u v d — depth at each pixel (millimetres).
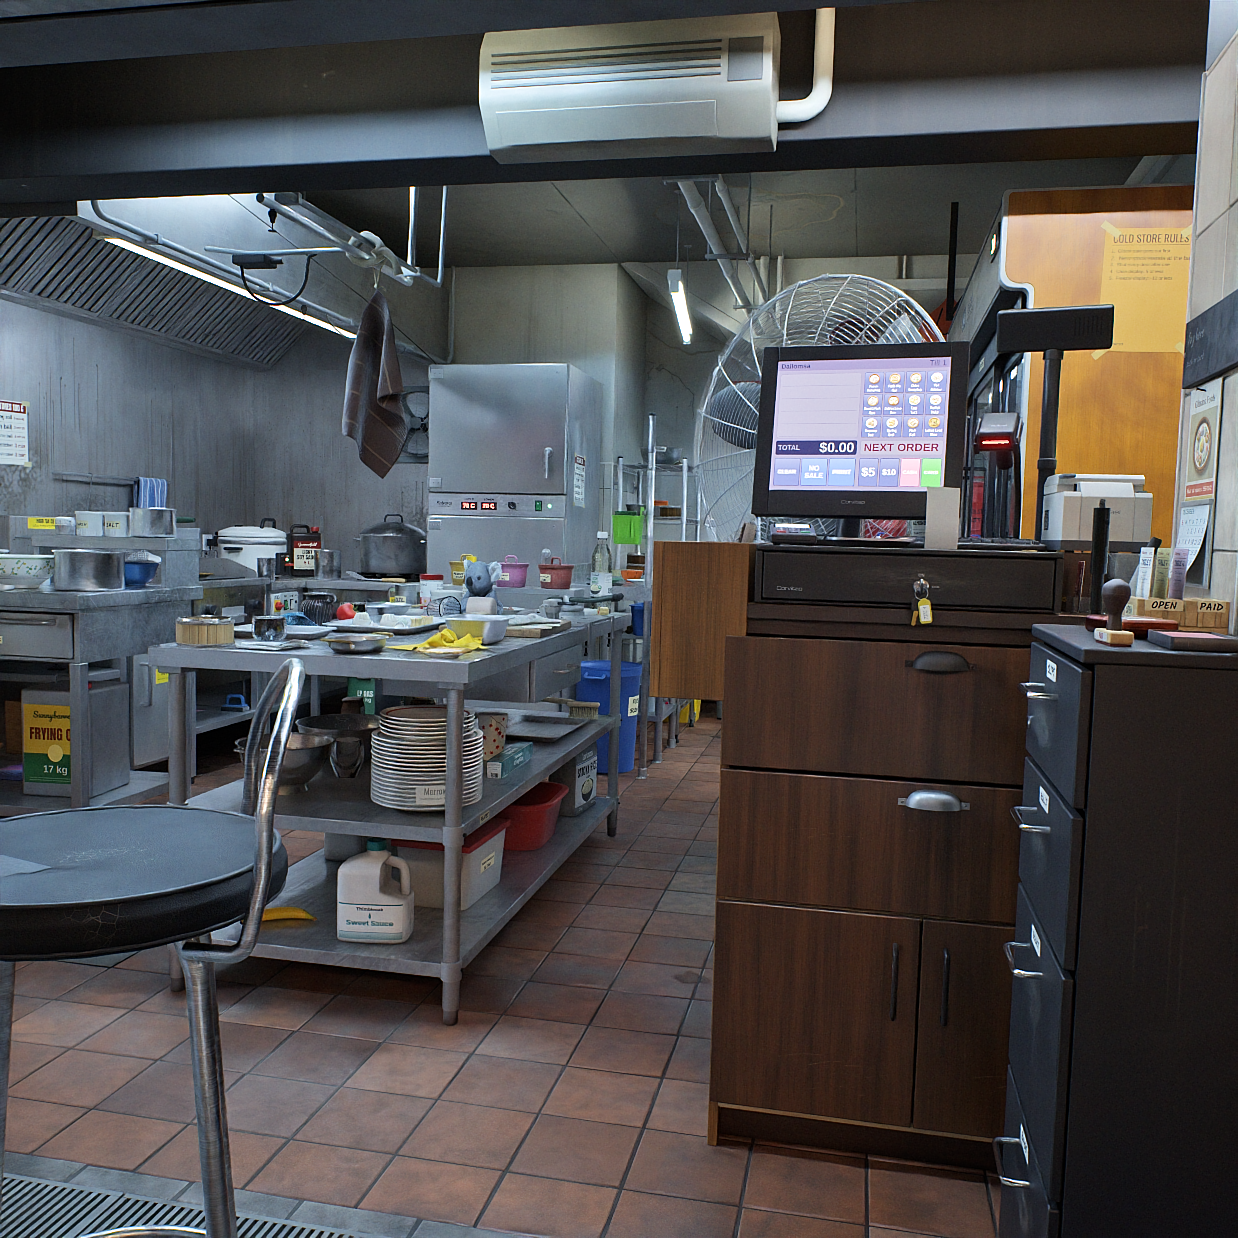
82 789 3420
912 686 1933
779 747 1989
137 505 5456
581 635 3450
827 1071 2012
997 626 1900
